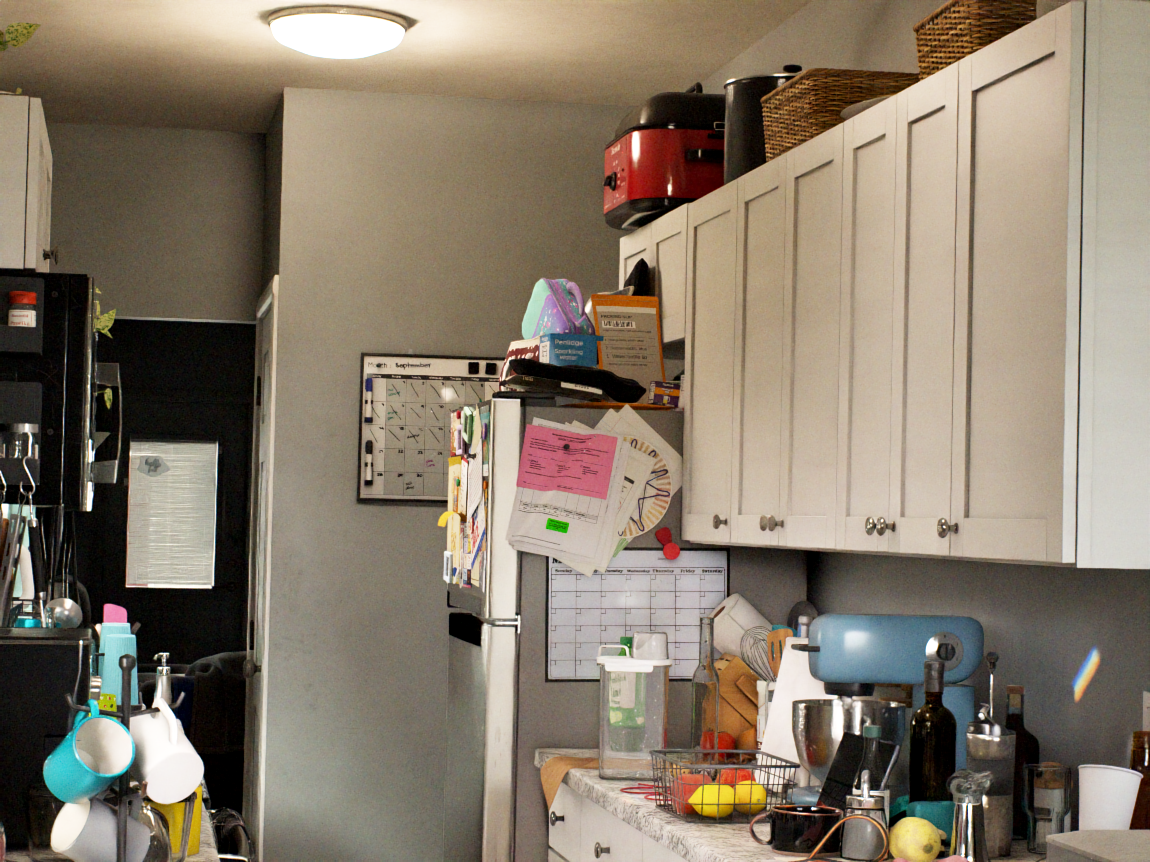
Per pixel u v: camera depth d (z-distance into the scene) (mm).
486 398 7231
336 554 7147
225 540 14771
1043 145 3429
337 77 6980
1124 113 3334
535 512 5469
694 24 6114
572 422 5509
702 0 5829
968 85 3720
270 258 7605
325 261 7166
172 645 14697
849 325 4297
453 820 5898
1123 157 3332
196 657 14722
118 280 7950
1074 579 4111
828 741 4318
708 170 5837
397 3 5946
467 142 7251
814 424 4523
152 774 3144
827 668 4352
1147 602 3817
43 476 4322
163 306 7973
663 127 5831
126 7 6070
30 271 4387
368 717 7150
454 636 6001
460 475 5947
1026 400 3464
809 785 4618
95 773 3075
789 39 6002
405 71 6860
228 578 14768
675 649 5535
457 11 6024
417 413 7193
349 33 6032
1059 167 3345
